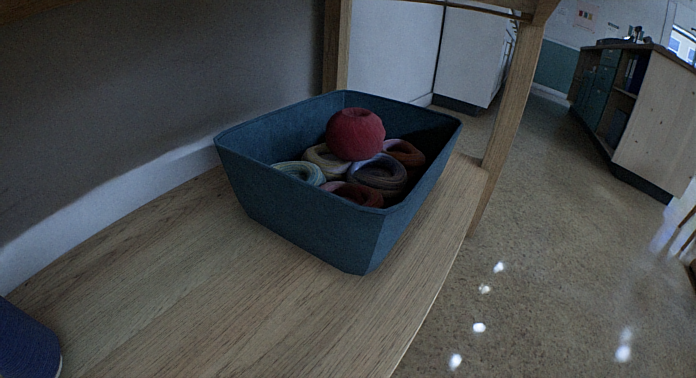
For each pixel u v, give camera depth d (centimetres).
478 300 60.6
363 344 29.5
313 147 53.4
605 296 57.2
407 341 29.9
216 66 54.3
